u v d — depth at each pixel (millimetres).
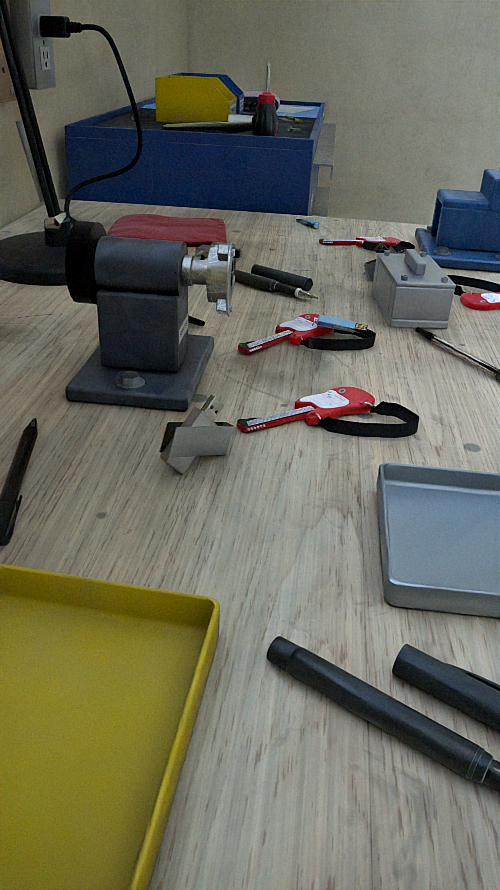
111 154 1113
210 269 482
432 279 651
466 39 1922
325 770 259
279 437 472
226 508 400
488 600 325
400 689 293
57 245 770
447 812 246
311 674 286
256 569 356
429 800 250
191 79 1226
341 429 473
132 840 230
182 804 245
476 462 455
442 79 1981
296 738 271
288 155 1082
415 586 327
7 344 588
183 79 1227
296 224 1002
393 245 908
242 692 289
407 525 389
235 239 914
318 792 251
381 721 270
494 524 393
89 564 353
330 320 622
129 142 1100
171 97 1244
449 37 1925
